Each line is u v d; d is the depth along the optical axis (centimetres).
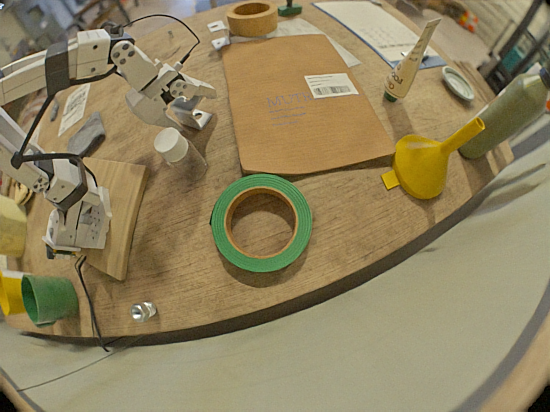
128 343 25.5
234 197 23.3
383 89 30.0
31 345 13.9
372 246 23.7
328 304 24.0
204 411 7.9
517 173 24.5
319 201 25.4
